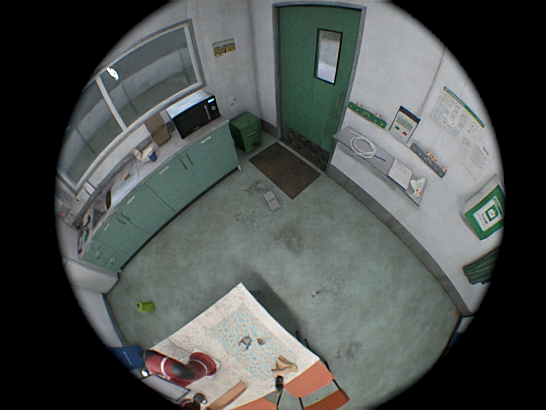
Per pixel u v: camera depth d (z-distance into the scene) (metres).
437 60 0.384
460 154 0.651
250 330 0.794
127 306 1.270
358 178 1.835
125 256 1.445
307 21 0.882
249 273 1.658
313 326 1.354
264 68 1.706
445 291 1.266
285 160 2.418
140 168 1.278
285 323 1.384
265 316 0.846
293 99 1.865
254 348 0.730
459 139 0.600
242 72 1.740
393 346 1.072
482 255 0.622
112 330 0.857
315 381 0.738
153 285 1.505
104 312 0.956
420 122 0.844
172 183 1.555
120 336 0.920
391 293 1.442
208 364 0.604
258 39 1.355
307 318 1.403
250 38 1.372
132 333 1.063
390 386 0.697
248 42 1.409
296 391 0.685
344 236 1.837
